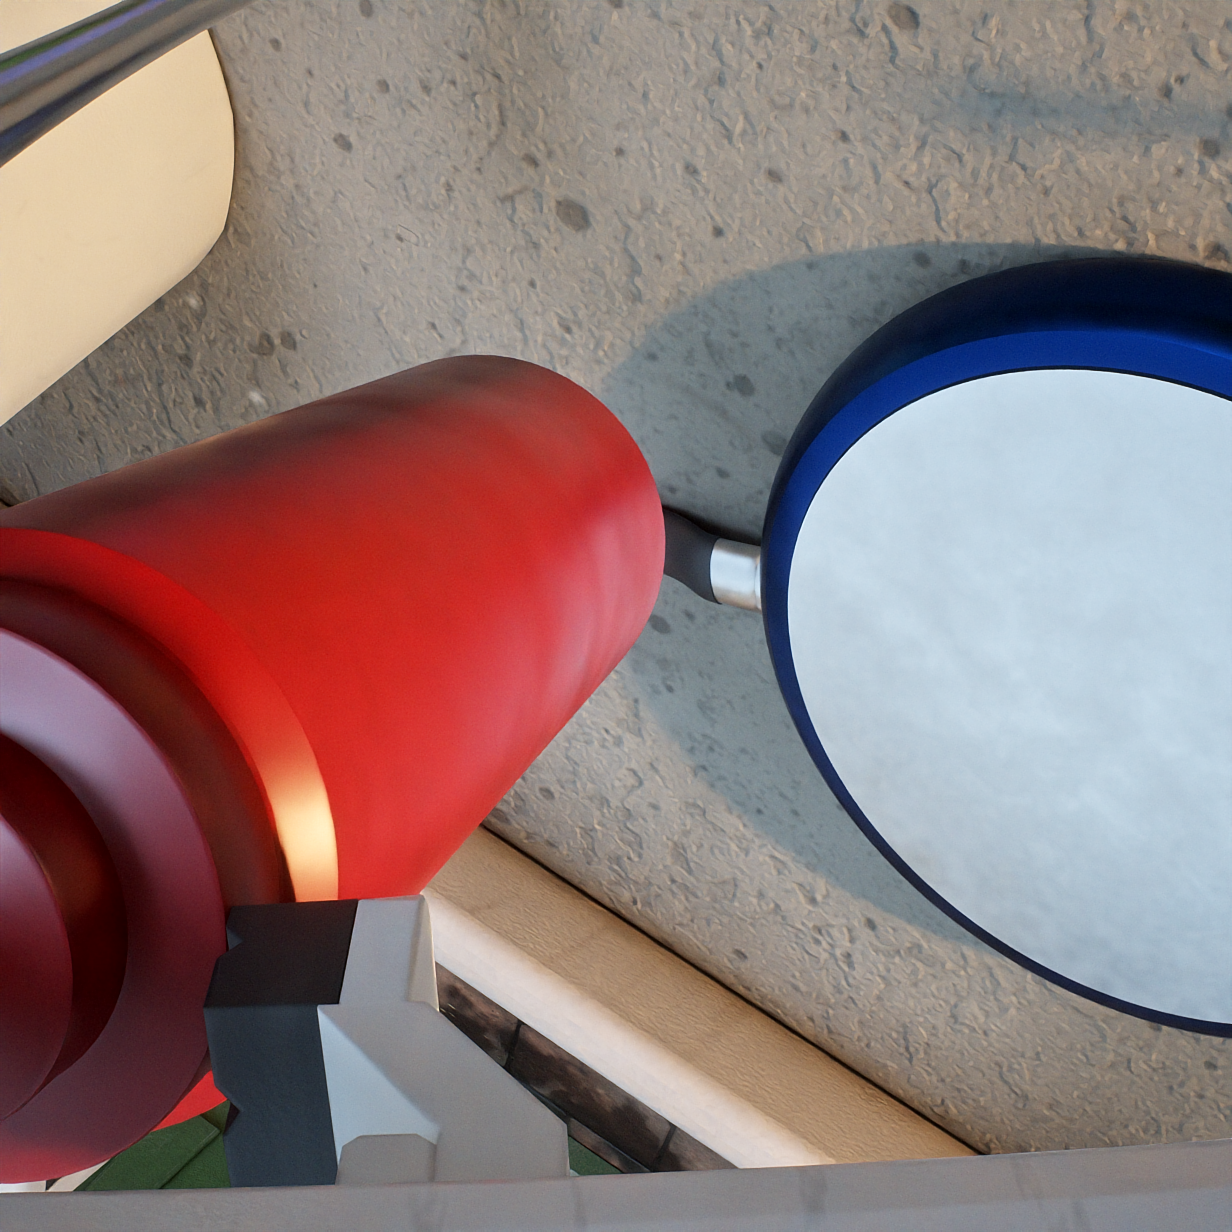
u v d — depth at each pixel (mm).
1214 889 548
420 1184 115
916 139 507
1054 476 503
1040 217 500
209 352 704
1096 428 489
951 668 555
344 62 596
